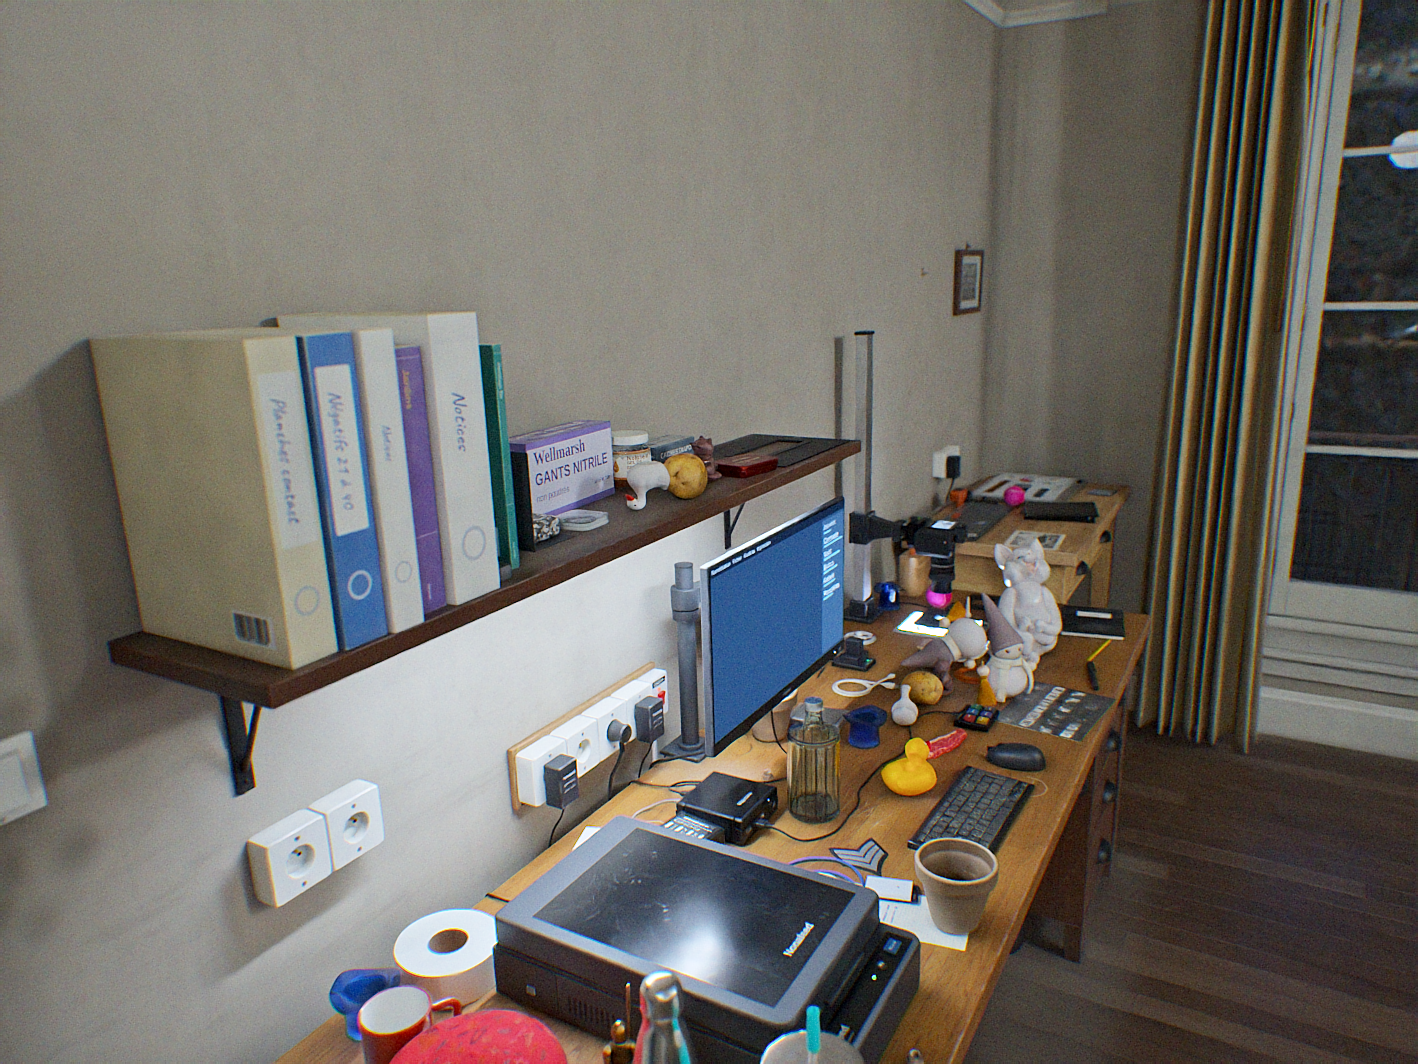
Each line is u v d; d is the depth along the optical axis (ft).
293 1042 4.163
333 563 3.082
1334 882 8.831
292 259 3.769
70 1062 3.361
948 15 9.749
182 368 2.928
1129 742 11.492
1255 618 10.356
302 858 4.016
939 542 7.956
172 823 3.589
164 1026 3.646
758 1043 3.579
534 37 4.774
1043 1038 7.159
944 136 10.022
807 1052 3.114
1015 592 7.678
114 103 3.159
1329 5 9.330
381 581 3.270
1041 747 6.291
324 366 2.971
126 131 3.200
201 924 3.733
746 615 5.463
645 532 4.533
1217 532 10.385
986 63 10.968
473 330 3.488
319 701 4.093
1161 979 7.710
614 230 5.478
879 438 9.337
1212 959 7.911
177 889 3.633
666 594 6.349
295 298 3.798
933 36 9.451
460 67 4.391
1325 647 11.338
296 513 2.964
